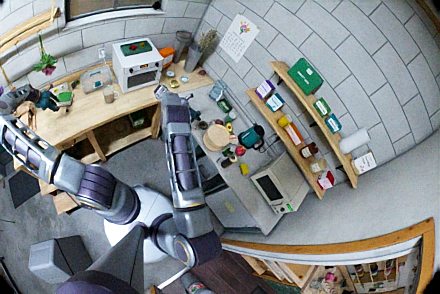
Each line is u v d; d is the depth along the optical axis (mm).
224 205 1643
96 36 884
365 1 421
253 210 1248
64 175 301
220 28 1376
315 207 1110
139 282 78
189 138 587
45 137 735
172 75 1506
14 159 495
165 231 498
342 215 767
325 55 858
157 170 1937
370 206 605
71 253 745
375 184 705
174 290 1278
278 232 1163
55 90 880
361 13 500
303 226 999
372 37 534
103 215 423
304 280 1068
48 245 525
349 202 813
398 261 474
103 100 1105
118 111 1131
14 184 779
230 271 1660
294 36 952
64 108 901
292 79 1000
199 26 1543
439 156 232
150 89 1358
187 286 1166
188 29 1510
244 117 1655
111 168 1675
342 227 674
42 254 420
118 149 1685
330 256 561
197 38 1650
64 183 293
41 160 252
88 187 344
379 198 581
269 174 1186
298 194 1199
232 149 1443
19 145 205
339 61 802
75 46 798
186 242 409
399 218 342
